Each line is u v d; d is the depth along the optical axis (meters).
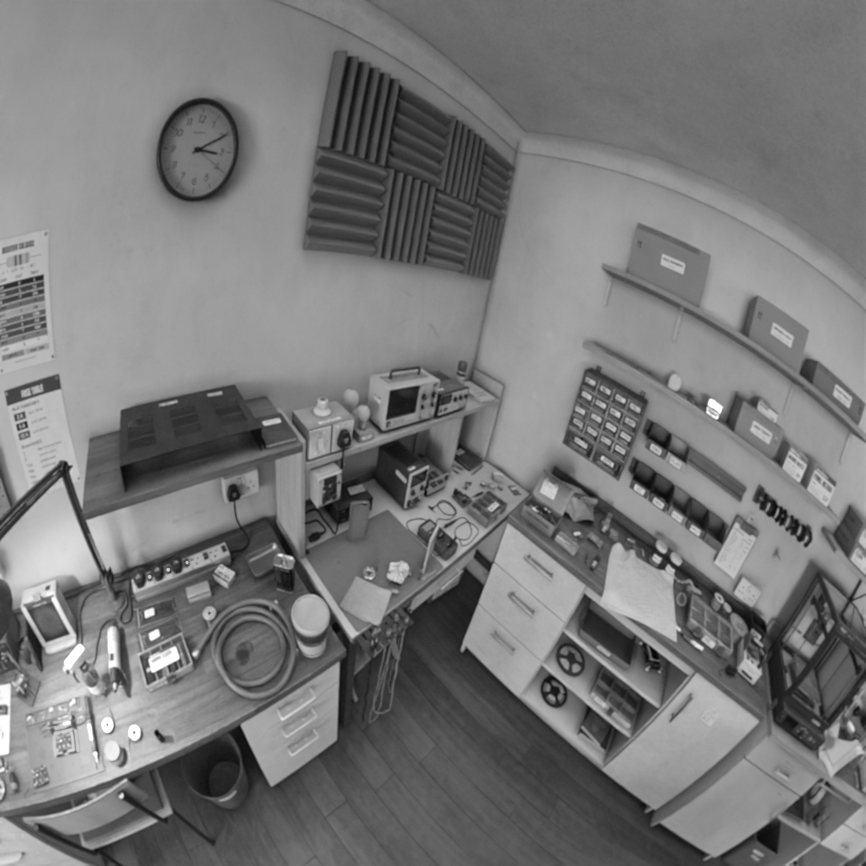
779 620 0.907
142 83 0.447
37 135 0.272
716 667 0.852
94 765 0.368
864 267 0.387
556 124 1.274
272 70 0.693
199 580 0.980
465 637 1.781
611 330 1.492
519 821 1.079
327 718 1.086
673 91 0.611
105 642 0.641
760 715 0.633
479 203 1.539
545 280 1.699
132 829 0.414
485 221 1.631
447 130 1.208
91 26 0.246
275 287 1.023
